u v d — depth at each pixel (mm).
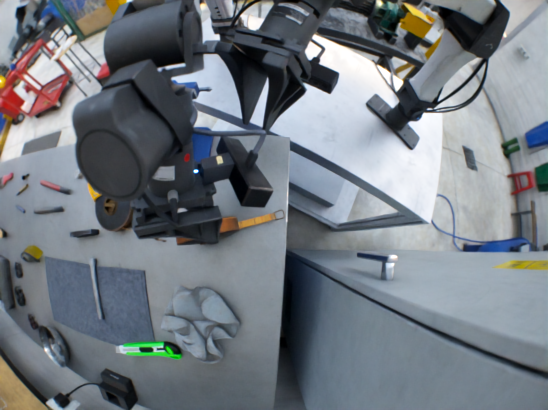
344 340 277
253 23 517
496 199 1490
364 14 731
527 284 92
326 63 505
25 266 289
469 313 97
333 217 1114
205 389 314
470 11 75
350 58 520
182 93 139
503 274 165
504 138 1721
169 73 109
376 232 1278
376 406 141
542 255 176
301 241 1230
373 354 190
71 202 345
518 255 277
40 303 282
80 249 333
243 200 196
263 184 202
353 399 193
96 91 1273
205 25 504
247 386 325
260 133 198
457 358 77
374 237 1272
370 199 1308
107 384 249
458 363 74
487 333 62
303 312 573
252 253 370
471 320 85
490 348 54
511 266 192
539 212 1087
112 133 76
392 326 172
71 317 295
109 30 73
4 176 295
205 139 380
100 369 283
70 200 346
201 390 313
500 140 1705
